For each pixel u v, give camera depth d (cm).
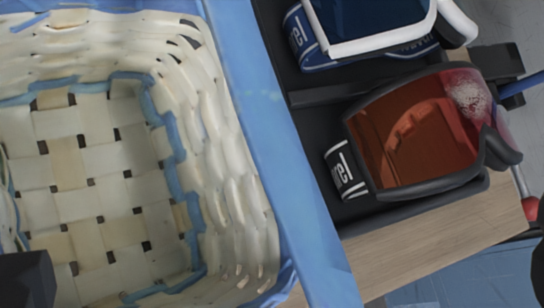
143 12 33.9
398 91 45.9
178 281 40.4
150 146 41.7
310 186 20.7
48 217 37.7
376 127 45.6
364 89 53.3
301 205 20.3
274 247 34.9
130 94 42.1
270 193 19.9
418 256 55.0
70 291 37.3
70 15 31.6
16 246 33.4
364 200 52.3
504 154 47.8
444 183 44.4
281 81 50.7
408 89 46.0
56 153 39.0
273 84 21.2
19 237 35.2
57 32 32.1
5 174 33.7
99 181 40.2
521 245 104.6
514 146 49.0
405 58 59.1
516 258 105.8
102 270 38.7
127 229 40.3
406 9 46.2
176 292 38.6
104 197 40.0
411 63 60.5
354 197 50.9
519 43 100.6
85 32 33.8
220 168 38.0
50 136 39.1
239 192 37.1
